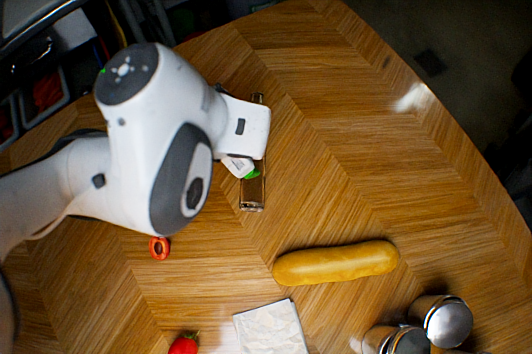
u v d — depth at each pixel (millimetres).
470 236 564
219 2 1975
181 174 251
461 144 644
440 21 1966
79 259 551
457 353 443
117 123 227
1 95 881
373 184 610
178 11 1727
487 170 619
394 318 510
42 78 1376
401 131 655
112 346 489
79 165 261
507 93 1728
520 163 1127
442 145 643
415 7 2013
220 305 526
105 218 272
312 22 781
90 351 482
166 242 539
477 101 1692
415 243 563
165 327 508
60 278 534
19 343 472
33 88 1332
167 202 246
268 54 736
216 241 570
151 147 238
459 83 1741
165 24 1171
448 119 669
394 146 641
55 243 562
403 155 634
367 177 615
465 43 1889
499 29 1990
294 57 732
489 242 557
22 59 844
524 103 1703
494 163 1478
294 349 482
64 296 521
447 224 575
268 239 571
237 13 1577
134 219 249
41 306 509
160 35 1467
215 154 354
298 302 527
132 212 245
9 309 123
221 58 732
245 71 716
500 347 468
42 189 233
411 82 708
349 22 784
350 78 709
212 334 505
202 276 545
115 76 227
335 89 696
